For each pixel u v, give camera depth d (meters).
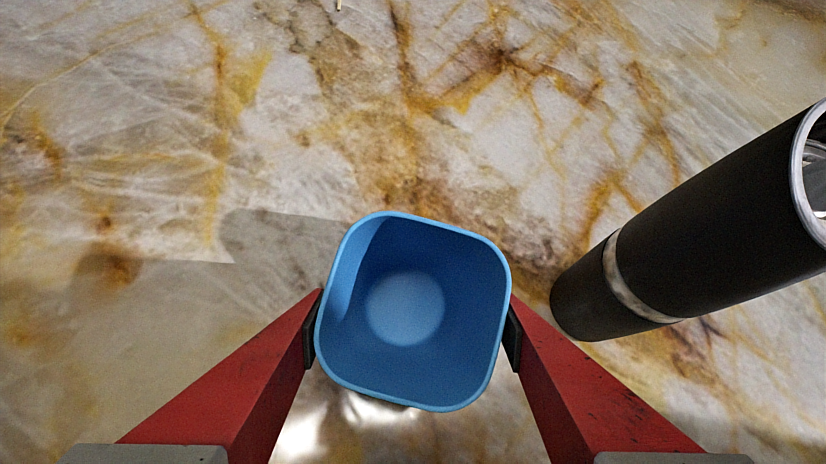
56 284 0.284
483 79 0.388
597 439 0.087
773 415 0.291
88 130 0.332
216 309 0.287
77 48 0.363
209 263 0.299
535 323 0.140
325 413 0.268
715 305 0.185
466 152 0.355
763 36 0.445
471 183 0.343
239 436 0.089
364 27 0.401
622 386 0.106
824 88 0.422
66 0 0.383
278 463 0.255
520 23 0.421
